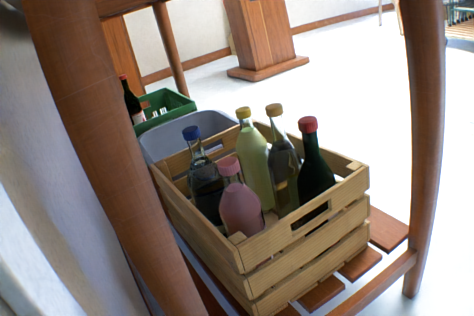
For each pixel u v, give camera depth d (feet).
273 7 8.661
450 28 8.430
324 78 7.861
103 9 0.810
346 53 9.485
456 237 2.811
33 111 1.421
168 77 11.704
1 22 1.186
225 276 2.085
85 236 1.474
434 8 1.446
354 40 10.795
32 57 2.102
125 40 6.534
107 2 0.809
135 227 1.038
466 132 4.358
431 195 1.943
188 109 4.316
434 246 2.823
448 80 6.195
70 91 0.831
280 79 8.511
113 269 1.889
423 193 1.947
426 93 1.656
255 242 1.694
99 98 0.875
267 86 8.231
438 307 2.235
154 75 11.505
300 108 6.566
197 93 9.058
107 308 1.106
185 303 1.231
